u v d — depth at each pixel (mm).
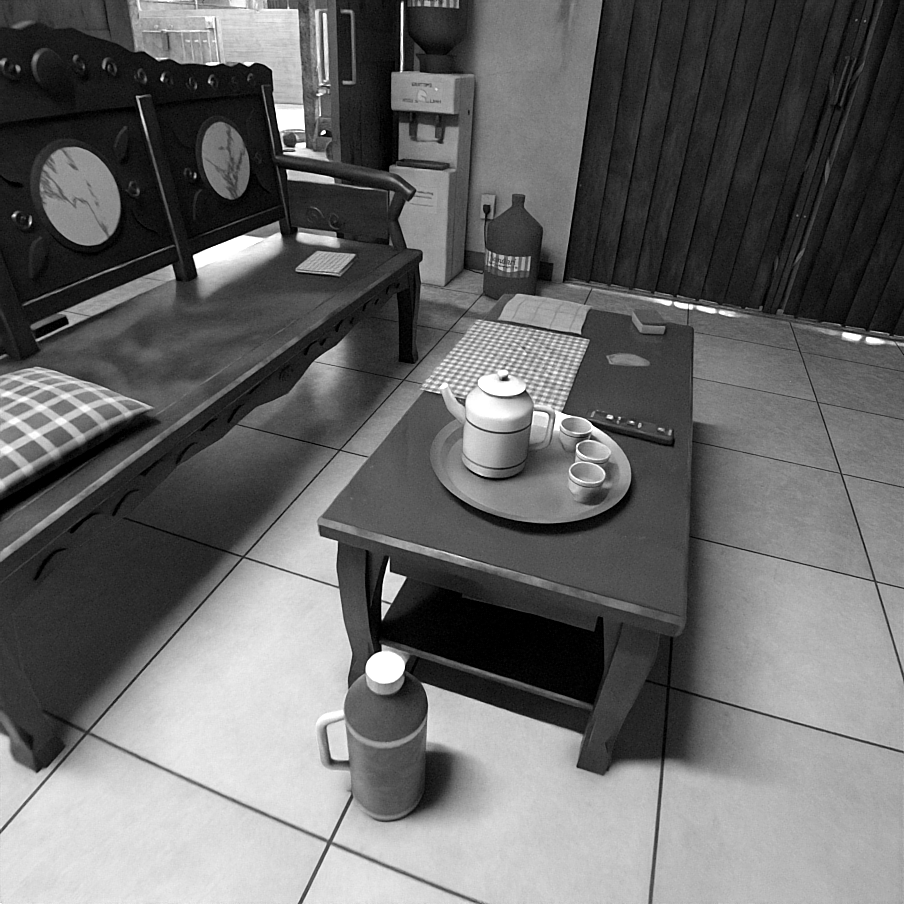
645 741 1115
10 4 2716
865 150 2513
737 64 2521
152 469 1125
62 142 1368
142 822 949
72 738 1058
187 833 941
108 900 851
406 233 3030
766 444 2006
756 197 2765
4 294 1283
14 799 960
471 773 1053
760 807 1015
